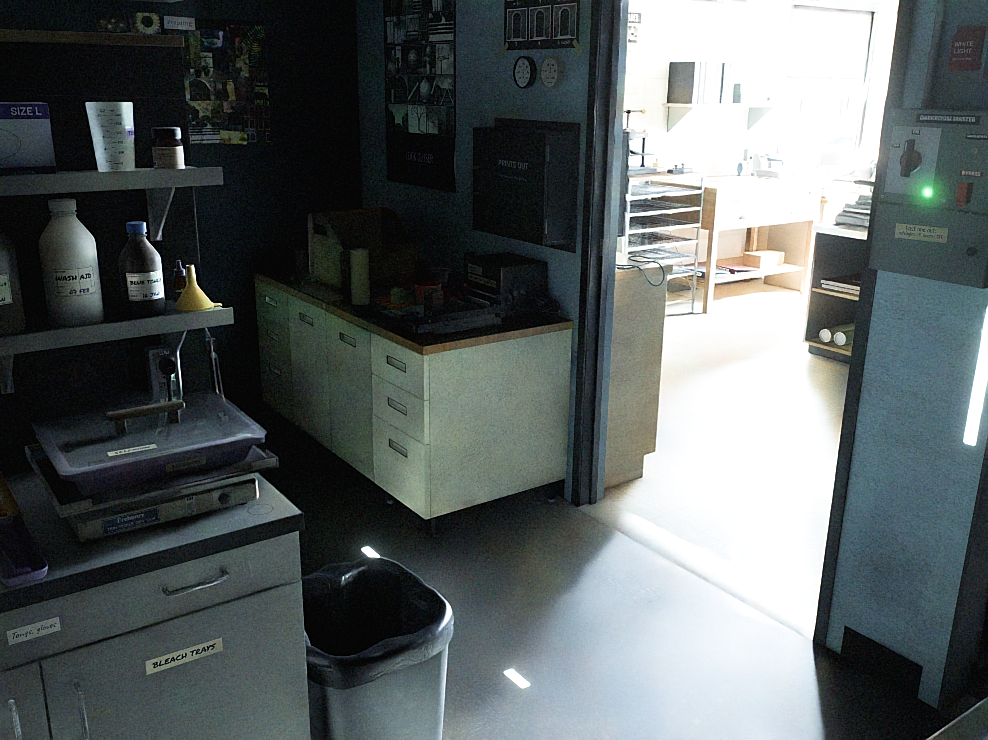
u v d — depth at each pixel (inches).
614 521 136.79
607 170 126.87
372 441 138.16
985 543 92.04
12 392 67.42
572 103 127.78
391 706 74.67
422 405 123.59
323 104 174.37
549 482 140.42
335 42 172.65
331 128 176.51
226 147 165.90
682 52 265.62
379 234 160.27
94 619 57.55
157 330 65.41
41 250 62.53
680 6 260.78
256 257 174.39
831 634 106.24
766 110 282.53
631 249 242.74
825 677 101.55
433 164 159.69
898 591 98.06
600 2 119.90
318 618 81.41
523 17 133.25
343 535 131.99
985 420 87.27
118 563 56.62
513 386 131.40
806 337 223.09
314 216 149.93
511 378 130.81
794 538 132.67
